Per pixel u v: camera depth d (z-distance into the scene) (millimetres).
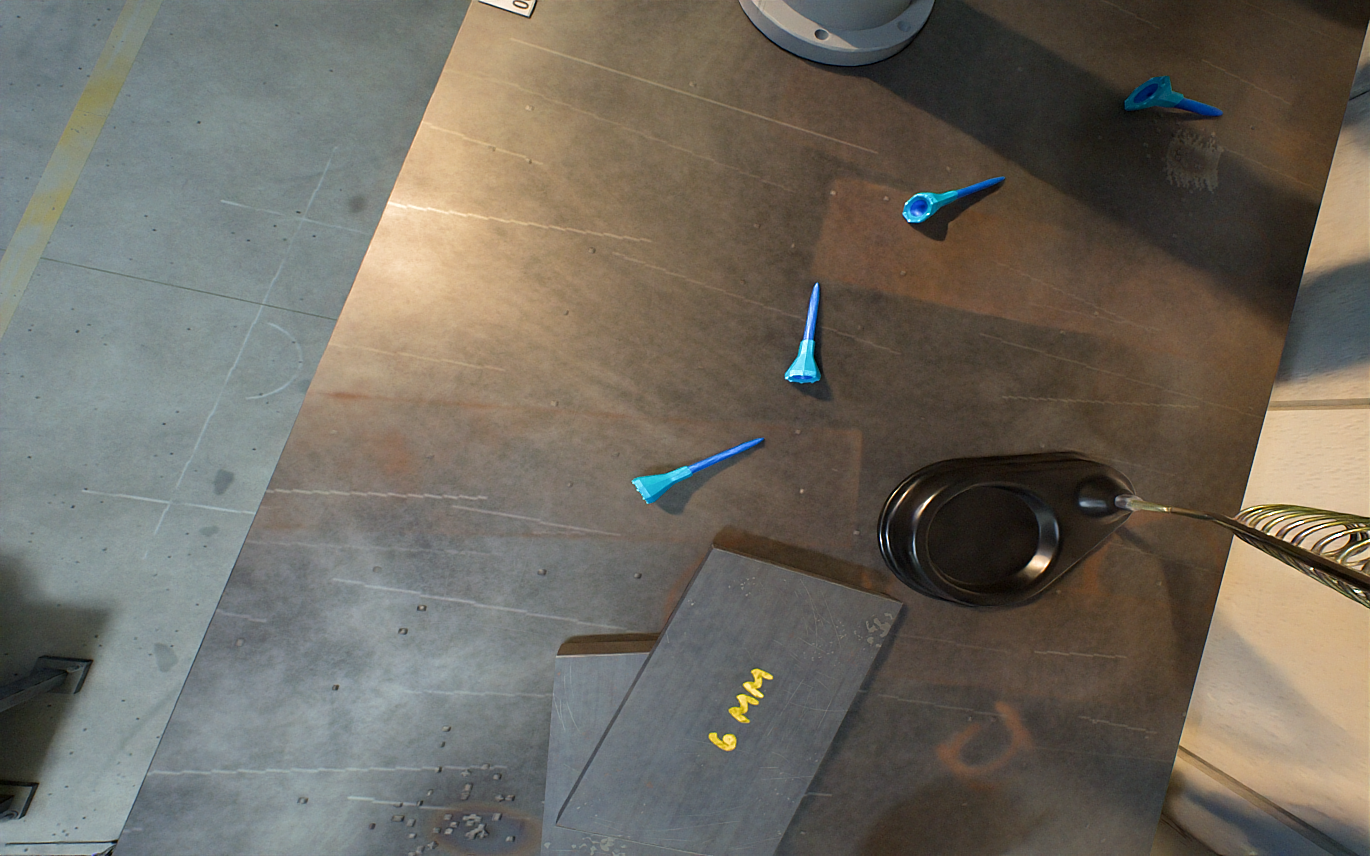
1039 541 210
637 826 176
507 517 185
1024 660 221
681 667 179
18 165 886
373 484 178
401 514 179
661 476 184
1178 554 236
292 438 174
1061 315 228
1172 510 177
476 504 184
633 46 197
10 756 867
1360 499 253
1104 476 205
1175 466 237
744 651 183
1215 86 246
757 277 204
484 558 184
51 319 890
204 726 168
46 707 877
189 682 167
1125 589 231
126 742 896
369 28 989
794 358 206
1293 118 254
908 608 212
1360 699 230
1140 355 235
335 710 174
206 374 929
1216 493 241
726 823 181
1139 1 239
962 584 201
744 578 184
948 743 214
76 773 883
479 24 187
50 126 895
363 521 177
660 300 197
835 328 209
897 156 215
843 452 208
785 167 207
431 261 183
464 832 181
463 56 186
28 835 869
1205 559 239
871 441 211
